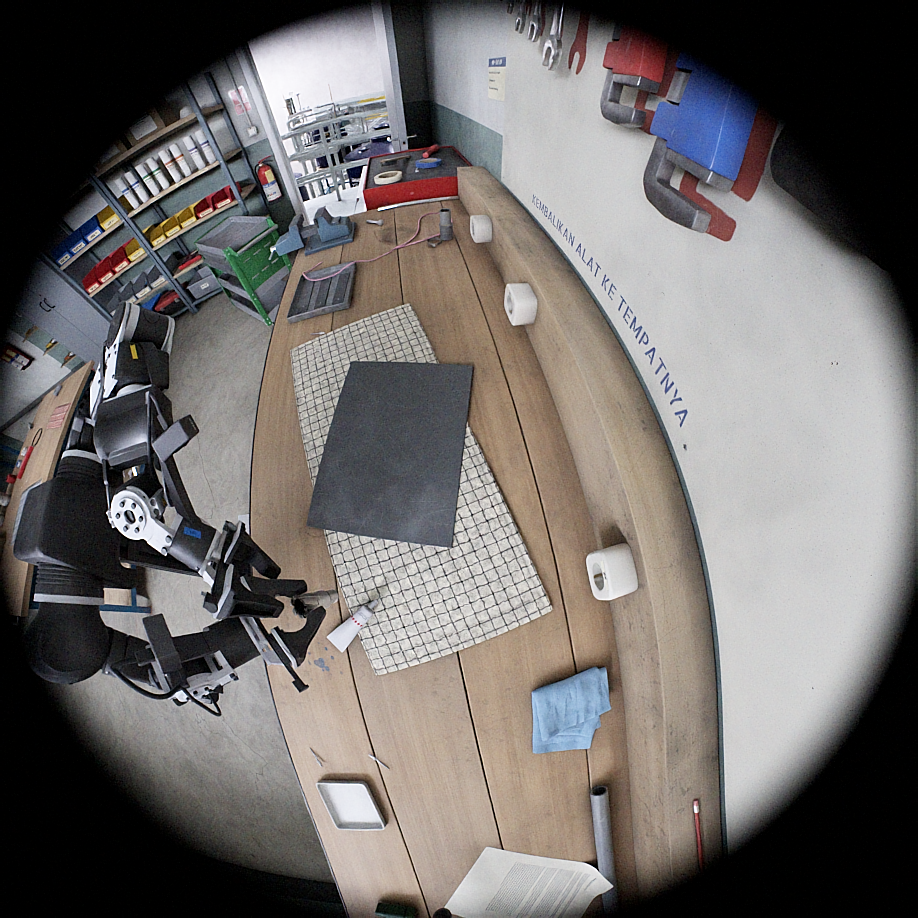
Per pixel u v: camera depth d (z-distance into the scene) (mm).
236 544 317
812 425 145
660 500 374
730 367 233
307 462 554
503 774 354
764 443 206
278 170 1518
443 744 381
